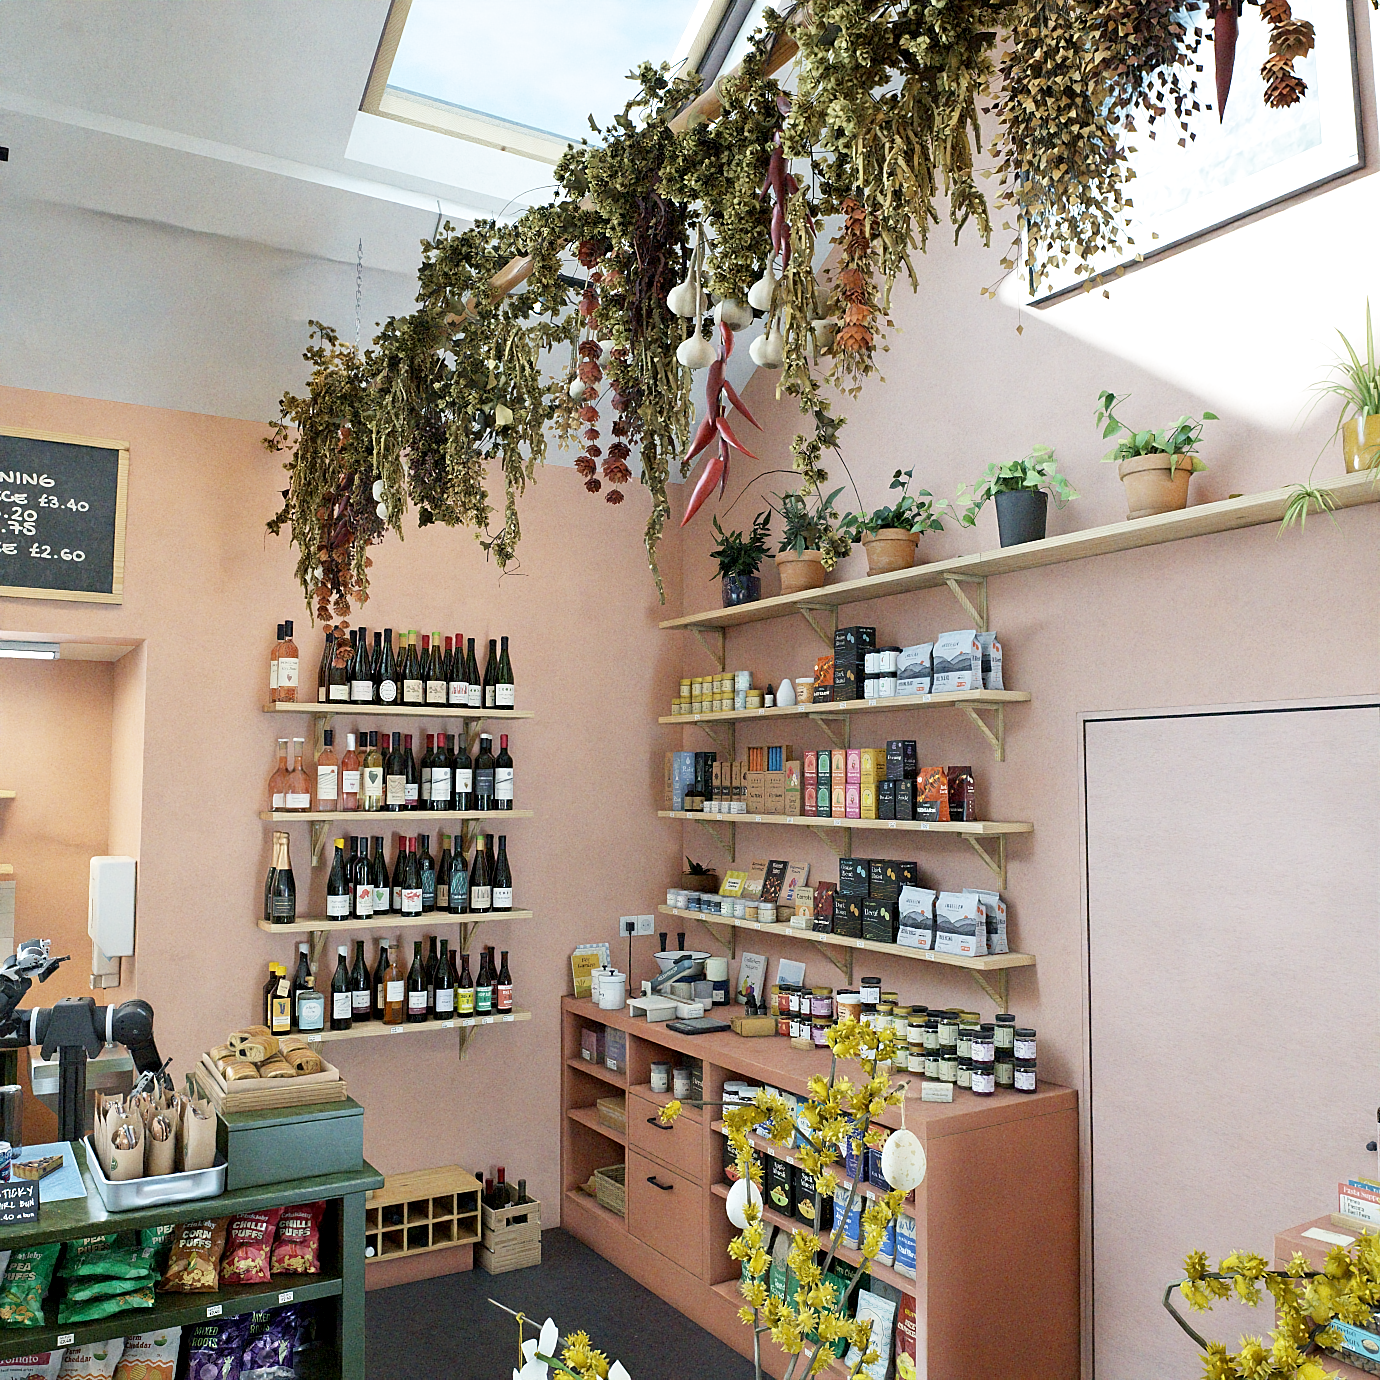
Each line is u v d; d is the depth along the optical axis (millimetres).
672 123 2168
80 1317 2536
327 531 3838
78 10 3232
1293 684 2994
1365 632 2842
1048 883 3638
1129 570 3435
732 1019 4565
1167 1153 3238
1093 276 3548
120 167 3530
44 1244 2496
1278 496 2813
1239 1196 3049
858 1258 3415
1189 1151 3180
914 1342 3270
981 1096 3432
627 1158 4534
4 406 4112
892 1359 3488
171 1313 2614
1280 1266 2322
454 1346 3899
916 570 3874
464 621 4953
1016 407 3830
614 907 5225
